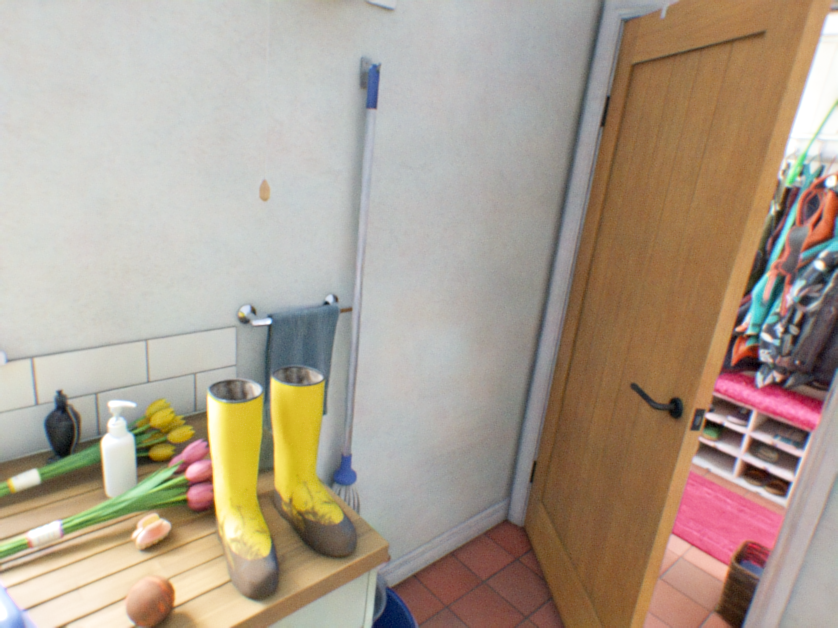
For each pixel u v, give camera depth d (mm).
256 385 880
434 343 1800
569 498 1976
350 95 1324
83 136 992
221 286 1250
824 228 2674
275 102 1207
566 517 1990
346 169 1378
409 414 1822
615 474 1660
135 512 958
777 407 2718
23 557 848
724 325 1239
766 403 2745
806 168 2647
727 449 2932
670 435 1379
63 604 772
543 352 2188
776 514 2691
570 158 1996
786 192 2790
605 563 1682
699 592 2156
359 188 1421
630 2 1768
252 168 1216
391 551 1981
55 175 982
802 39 1062
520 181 1846
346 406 1560
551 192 1981
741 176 1195
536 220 1971
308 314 1334
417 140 1502
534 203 1933
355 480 1622
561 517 2034
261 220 1267
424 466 1962
